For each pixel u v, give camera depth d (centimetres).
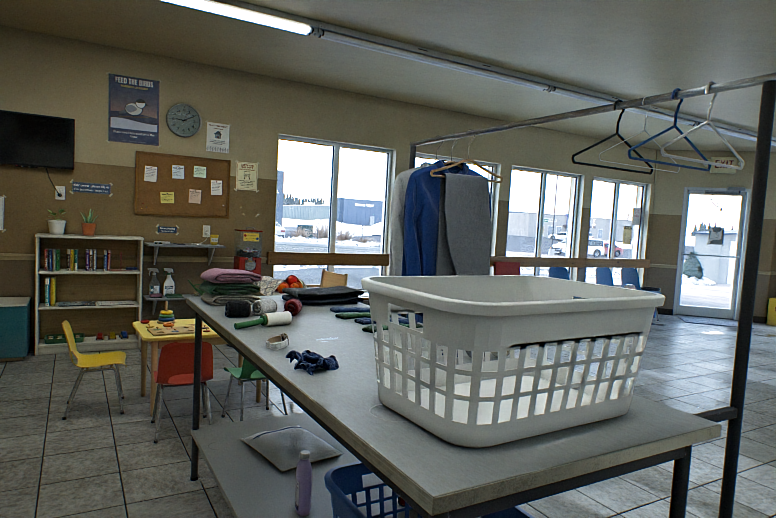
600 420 114.5
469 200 246.0
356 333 190.2
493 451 95.7
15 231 456.5
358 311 234.0
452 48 434.5
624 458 100.3
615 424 112.8
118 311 500.6
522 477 87.2
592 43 405.7
